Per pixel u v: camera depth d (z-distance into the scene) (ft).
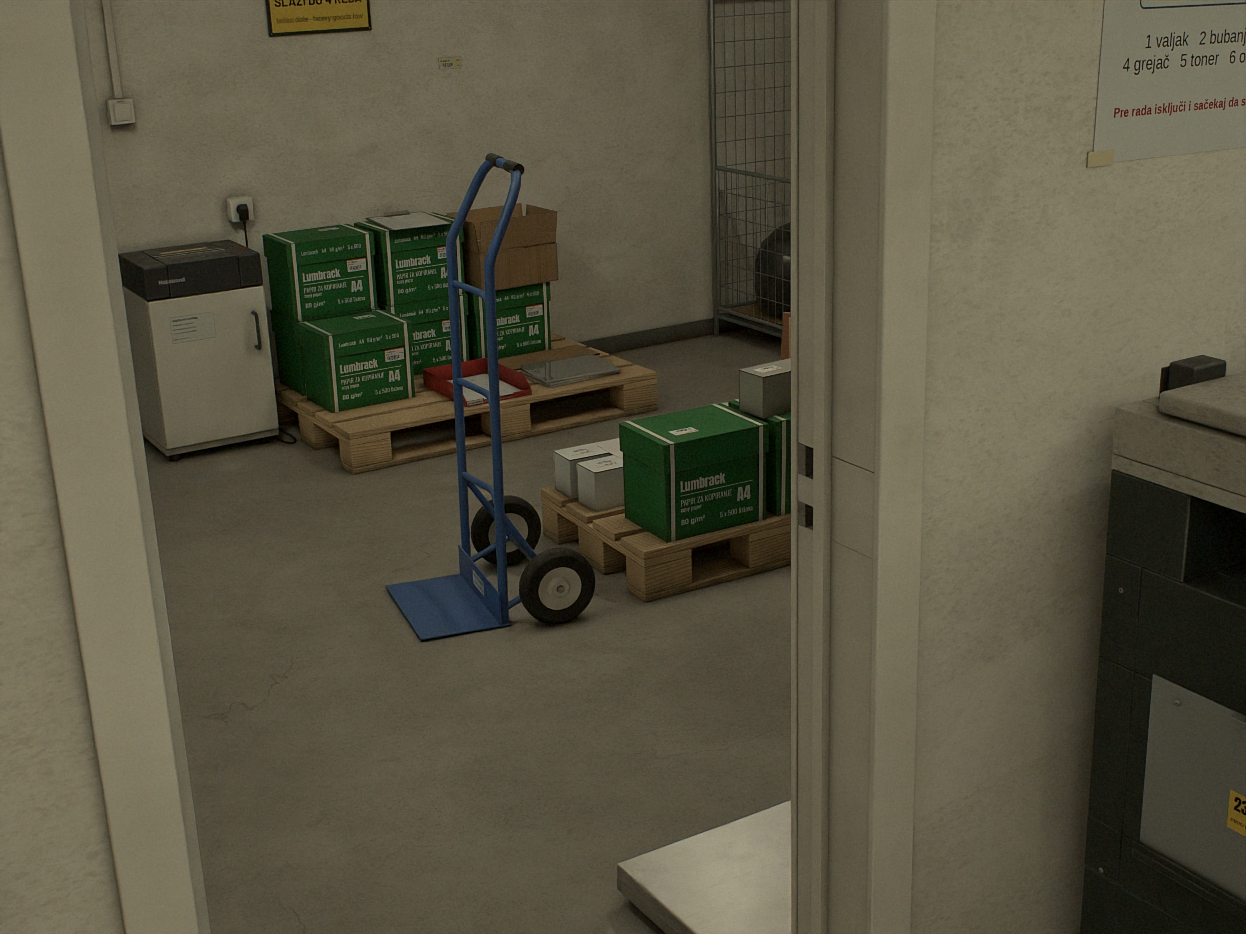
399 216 19.399
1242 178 6.817
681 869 9.368
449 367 18.922
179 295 17.366
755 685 12.173
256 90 18.386
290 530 15.714
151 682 4.784
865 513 6.255
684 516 13.774
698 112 21.571
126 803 4.844
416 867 9.960
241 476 17.351
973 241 6.105
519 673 12.512
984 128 5.986
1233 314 7.019
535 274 19.732
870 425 6.120
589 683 12.303
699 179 21.857
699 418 14.142
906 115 5.725
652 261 21.805
